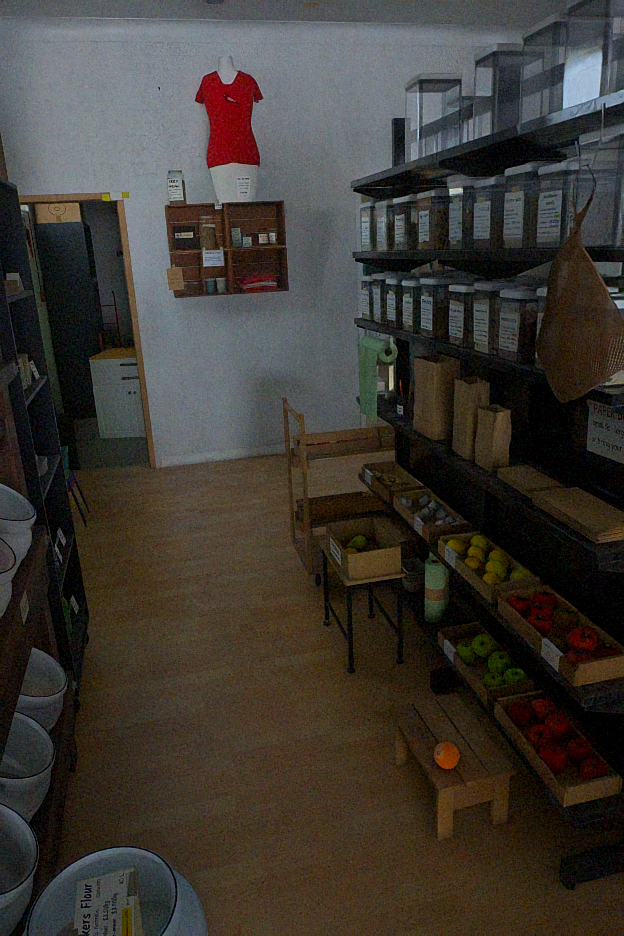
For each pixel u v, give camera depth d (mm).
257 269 5306
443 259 2138
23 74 4578
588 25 1464
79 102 4704
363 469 3202
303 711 2574
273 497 4799
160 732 2499
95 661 2959
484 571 2243
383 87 5136
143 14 4475
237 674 2819
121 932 1093
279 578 3620
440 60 5174
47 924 1230
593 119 1419
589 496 1740
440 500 2762
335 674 2787
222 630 3152
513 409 2212
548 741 1916
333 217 5335
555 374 1493
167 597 3479
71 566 3000
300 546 3713
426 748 2059
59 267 6937
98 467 5685
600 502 1698
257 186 5137
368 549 2921
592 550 1517
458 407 2204
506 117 2044
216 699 2668
